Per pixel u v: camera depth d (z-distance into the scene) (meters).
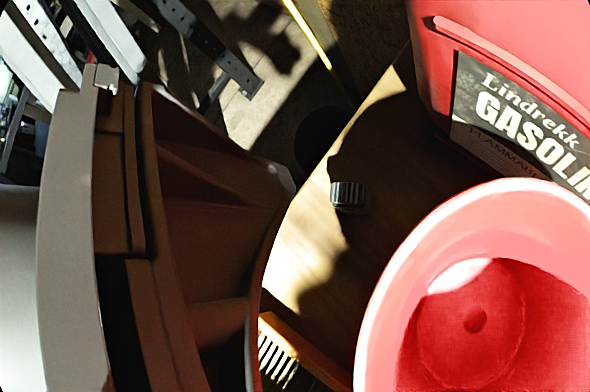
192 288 0.072
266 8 1.469
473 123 0.114
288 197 0.125
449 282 0.152
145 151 0.063
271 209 0.113
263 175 0.122
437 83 0.115
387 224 0.181
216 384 0.060
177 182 0.079
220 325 0.059
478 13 0.066
